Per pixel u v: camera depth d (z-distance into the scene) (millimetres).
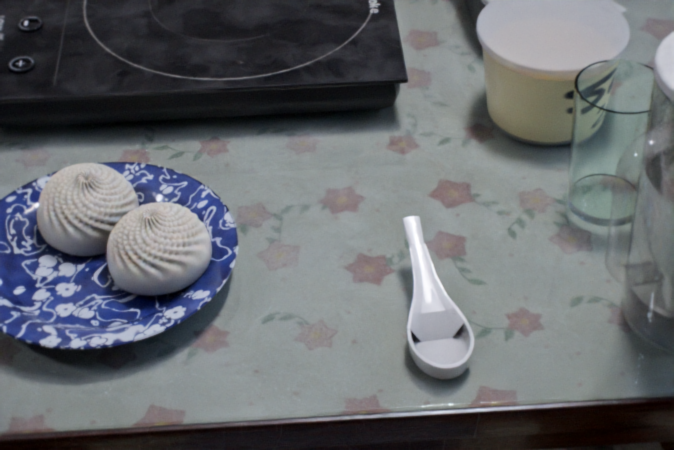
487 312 928
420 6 1237
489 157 1061
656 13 1220
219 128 1097
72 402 871
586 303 933
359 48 1094
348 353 900
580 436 968
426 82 1142
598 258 968
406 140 1080
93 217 941
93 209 941
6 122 1070
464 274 958
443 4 1238
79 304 924
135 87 1057
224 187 1038
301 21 1127
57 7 1151
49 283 940
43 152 1077
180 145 1081
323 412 861
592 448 1547
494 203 1018
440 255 974
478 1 1151
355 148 1073
